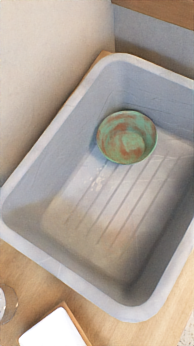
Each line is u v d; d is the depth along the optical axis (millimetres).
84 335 478
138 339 501
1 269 563
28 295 542
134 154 617
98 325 514
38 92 601
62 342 490
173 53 742
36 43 526
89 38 684
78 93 537
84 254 557
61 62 626
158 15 651
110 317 517
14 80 519
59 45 591
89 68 719
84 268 492
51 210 594
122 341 502
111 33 773
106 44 777
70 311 492
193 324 1171
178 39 698
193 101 536
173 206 575
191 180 589
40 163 512
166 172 601
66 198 600
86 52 702
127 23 737
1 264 567
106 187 601
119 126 630
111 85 595
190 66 748
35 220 569
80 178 613
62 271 426
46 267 430
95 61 725
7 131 569
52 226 581
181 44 705
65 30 585
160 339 498
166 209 574
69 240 569
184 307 513
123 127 633
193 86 520
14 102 547
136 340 501
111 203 588
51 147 519
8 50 473
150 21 696
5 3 424
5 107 531
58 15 544
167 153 616
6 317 499
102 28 717
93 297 410
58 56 605
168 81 534
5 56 473
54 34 560
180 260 418
